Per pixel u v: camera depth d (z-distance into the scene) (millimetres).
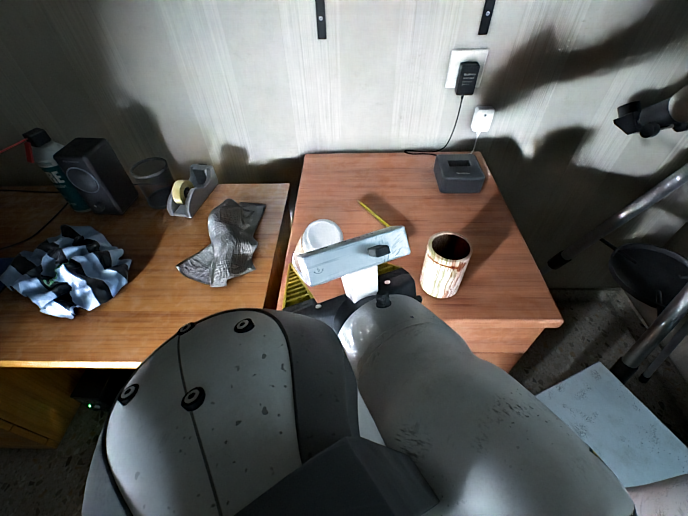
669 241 1196
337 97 860
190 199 792
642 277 798
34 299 613
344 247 263
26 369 1022
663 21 726
